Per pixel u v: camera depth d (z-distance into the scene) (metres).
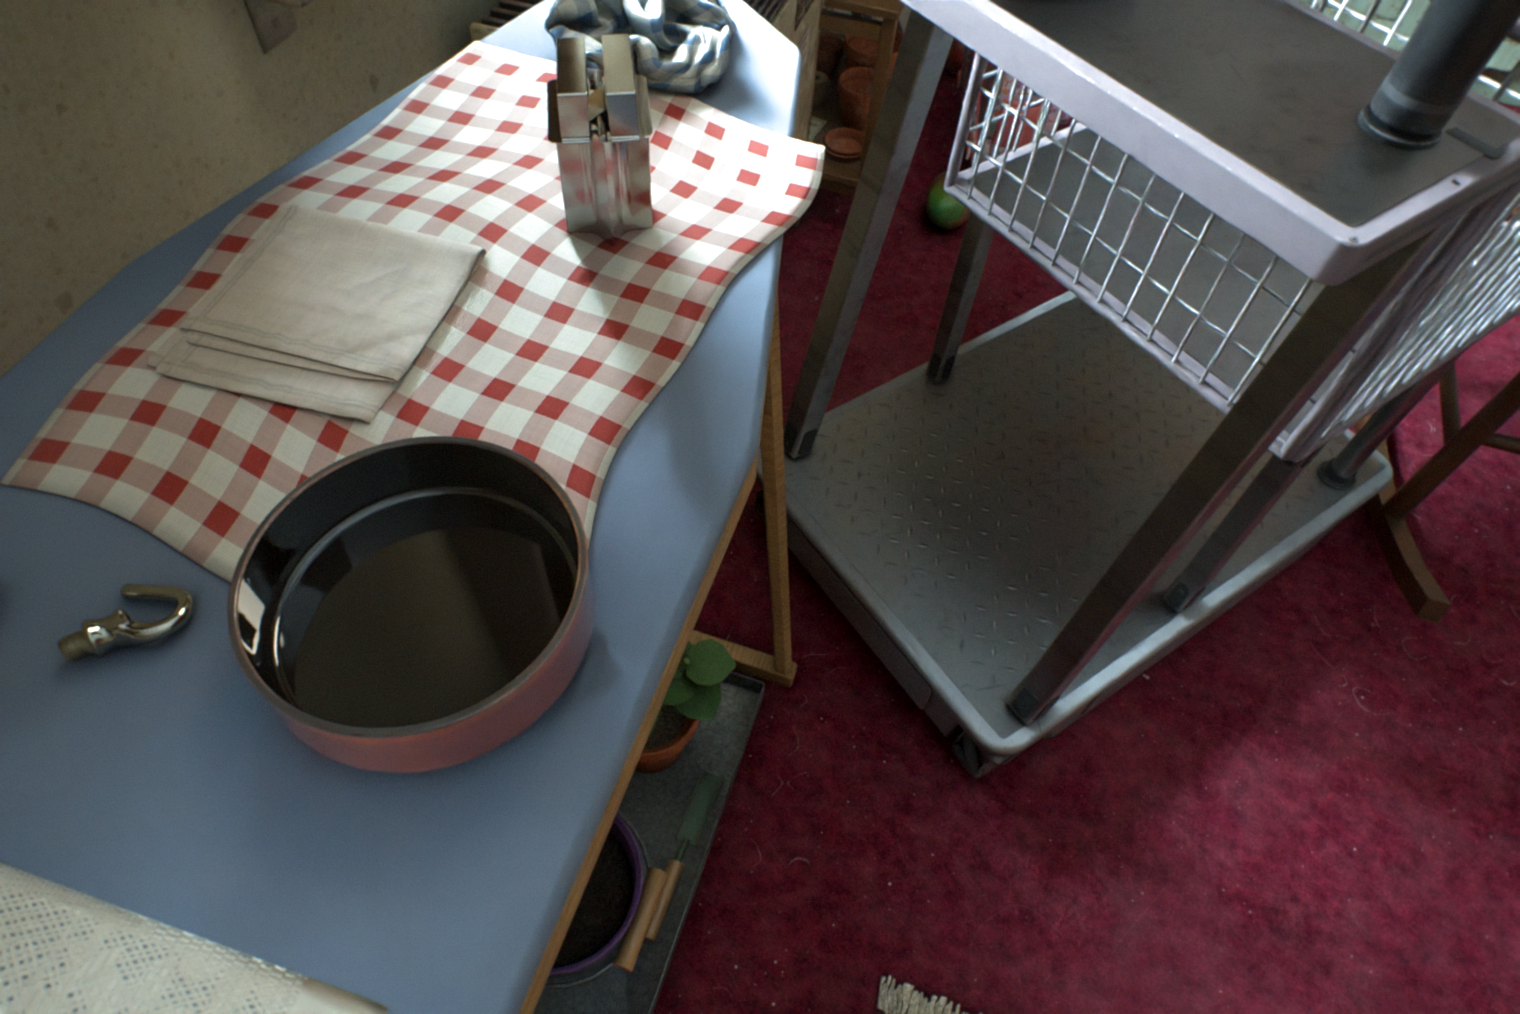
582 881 0.337
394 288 0.481
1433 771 1.255
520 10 0.951
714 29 0.624
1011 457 1.354
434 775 0.338
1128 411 1.414
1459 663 1.353
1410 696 1.319
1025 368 1.461
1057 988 1.084
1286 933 1.128
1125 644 1.180
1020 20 0.671
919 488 1.315
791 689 1.294
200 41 0.684
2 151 0.571
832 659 1.323
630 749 0.353
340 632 0.358
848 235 1.091
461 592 0.370
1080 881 1.156
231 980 0.296
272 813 0.328
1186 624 1.201
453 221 0.521
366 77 0.866
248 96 0.740
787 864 1.156
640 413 0.441
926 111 0.979
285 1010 0.292
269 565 0.356
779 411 0.882
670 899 1.110
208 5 0.682
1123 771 1.240
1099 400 1.426
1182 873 1.165
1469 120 0.611
